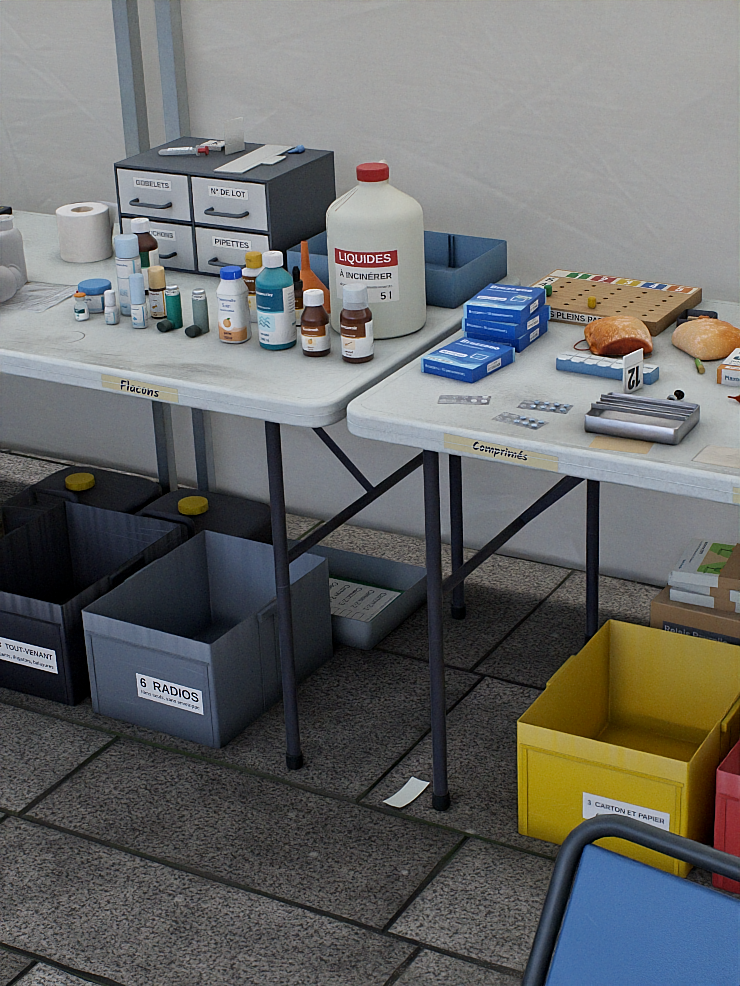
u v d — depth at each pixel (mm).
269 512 4142
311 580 3671
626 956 1797
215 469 4365
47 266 3796
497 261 3566
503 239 3753
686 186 3520
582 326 3330
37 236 4000
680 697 3419
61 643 3607
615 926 1808
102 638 3544
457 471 3792
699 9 3383
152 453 4462
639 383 3032
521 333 3218
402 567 4023
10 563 3892
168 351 3297
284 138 3916
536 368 3145
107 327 3431
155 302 3448
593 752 3063
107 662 3562
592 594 3735
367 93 3783
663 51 3446
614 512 3861
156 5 3886
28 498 4248
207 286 3632
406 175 3808
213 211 3627
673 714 3440
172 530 3861
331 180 3737
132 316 3411
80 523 4021
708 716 3405
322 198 3719
